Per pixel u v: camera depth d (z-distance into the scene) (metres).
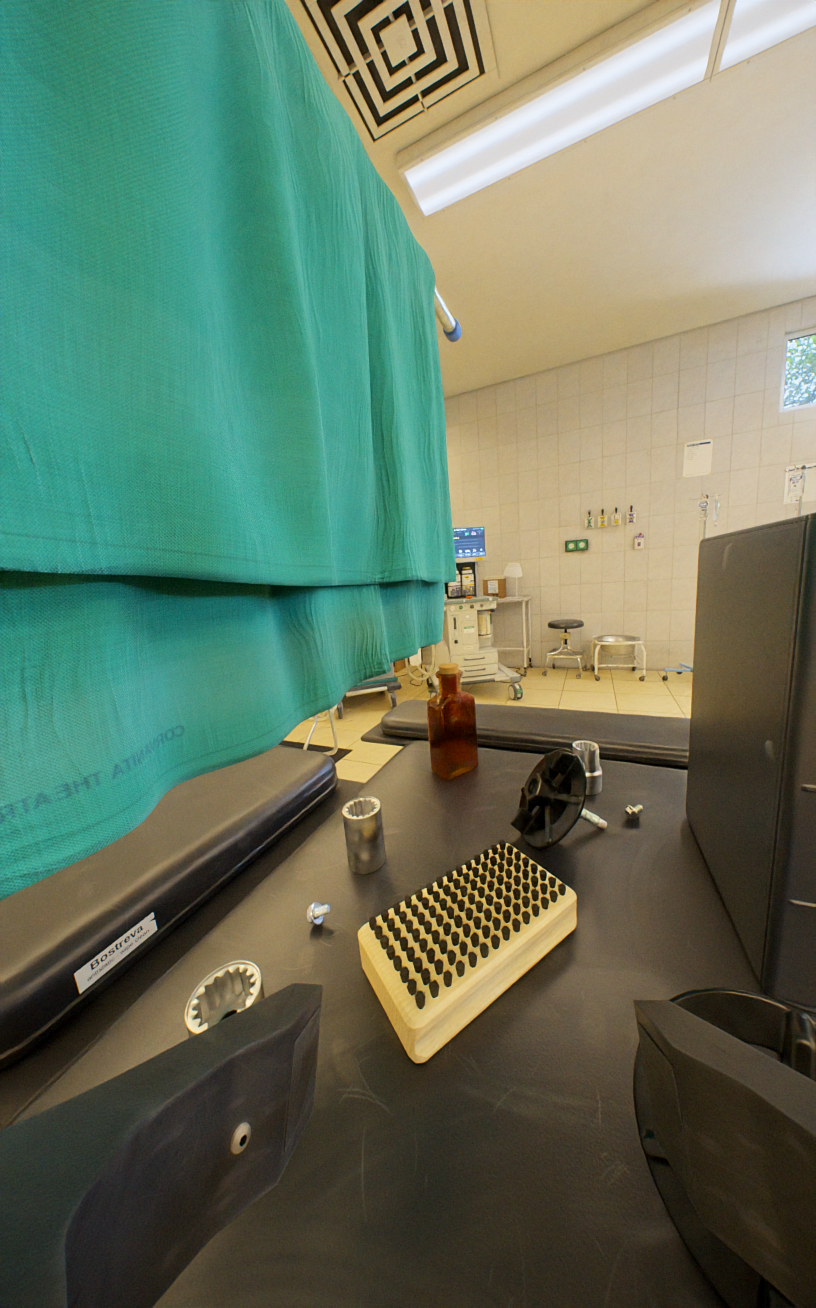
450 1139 0.148
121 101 0.128
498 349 3.327
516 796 0.379
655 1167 0.126
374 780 0.428
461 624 3.195
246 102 0.187
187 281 0.149
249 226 0.193
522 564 4.148
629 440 3.559
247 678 0.215
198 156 0.154
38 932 0.256
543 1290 0.115
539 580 4.107
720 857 0.249
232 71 0.183
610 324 3.093
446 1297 0.114
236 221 0.190
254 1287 0.118
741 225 2.249
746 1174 0.064
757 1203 0.062
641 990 0.196
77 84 0.122
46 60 0.117
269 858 0.386
